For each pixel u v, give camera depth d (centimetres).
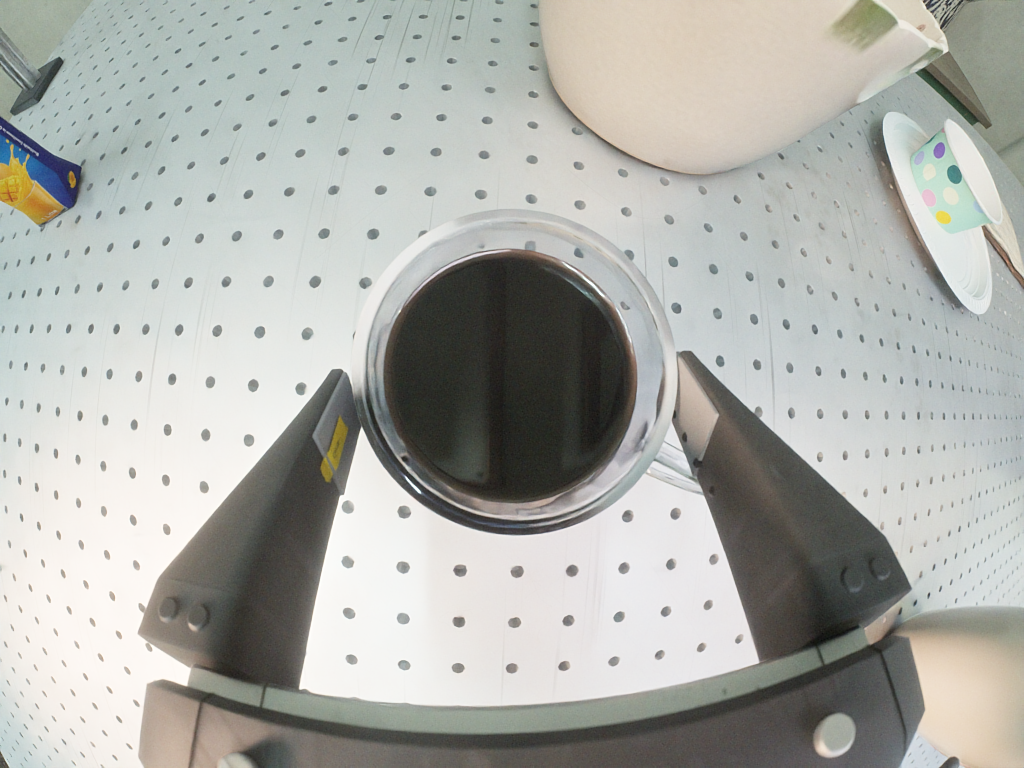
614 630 18.0
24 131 17.3
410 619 17.2
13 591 13.2
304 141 19.7
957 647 11.0
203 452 17.1
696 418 9.8
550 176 20.8
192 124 19.2
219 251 18.4
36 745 10.0
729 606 18.8
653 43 12.2
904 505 21.0
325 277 18.8
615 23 12.3
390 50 21.1
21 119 17.3
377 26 21.4
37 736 10.4
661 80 13.8
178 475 16.7
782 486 6.7
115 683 13.9
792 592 5.6
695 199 21.7
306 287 18.7
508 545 18.1
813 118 13.1
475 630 17.4
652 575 18.6
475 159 20.5
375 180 19.8
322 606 16.8
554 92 21.7
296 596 7.0
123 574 15.4
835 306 22.0
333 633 16.7
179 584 5.3
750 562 7.1
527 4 22.9
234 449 17.3
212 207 18.7
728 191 22.1
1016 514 23.6
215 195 19.1
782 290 21.6
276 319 18.3
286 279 18.6
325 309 18.7
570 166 21.0
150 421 16.9
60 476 15.5
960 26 39.8
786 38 8.9
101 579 15.1
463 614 17.5
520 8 22.8
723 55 11.0
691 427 10.1
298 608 7.0
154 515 16.2
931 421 22.3
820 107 12.0
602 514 18.7
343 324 18.7
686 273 20.9
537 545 18.3
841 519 5.9
